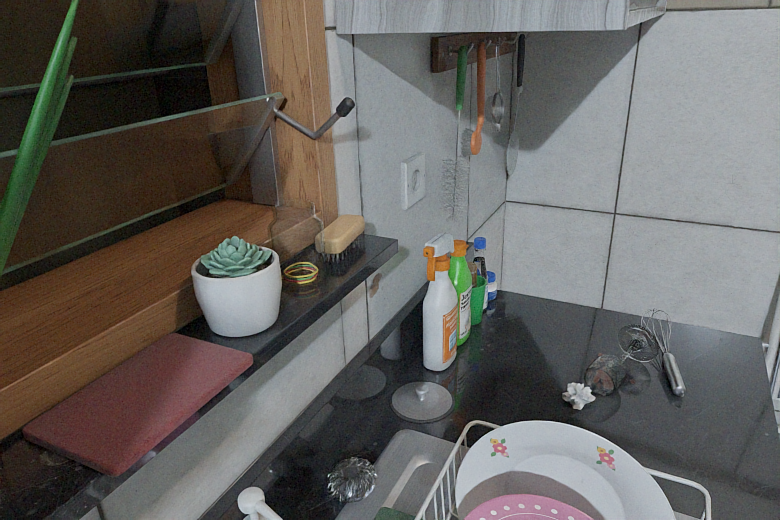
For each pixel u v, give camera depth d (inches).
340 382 33.71
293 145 28.72
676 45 51.48
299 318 22.54
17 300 20.99
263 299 20.76
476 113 50.52
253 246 21.57
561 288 65.43
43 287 21.95
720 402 37.89
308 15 25.88
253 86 27.89
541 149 60.48
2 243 11.49
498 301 51.81
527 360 43.06
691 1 49.75
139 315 19.87
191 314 22.15
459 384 40.57
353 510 30.48
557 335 46.18
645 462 33.16
